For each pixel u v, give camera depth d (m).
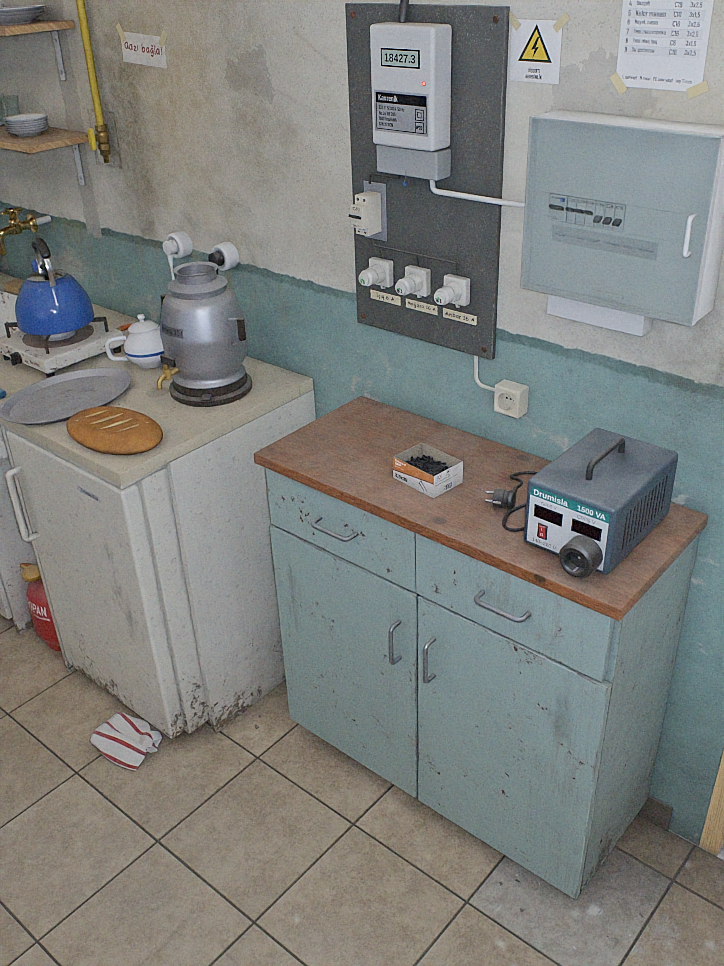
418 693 1.976
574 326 1.745
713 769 1.981
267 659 2.530
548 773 1.804
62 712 2.541
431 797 2.114
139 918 1.995
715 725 1.927
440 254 1.864
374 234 1.953
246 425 2.166
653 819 2.159
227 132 2.135
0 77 2.650
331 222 2.041
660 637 1.766
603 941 1.916
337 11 1.794
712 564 1.766
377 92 1.723
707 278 1.480
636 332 1.621
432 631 1.854
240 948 1.929
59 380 2.322
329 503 1.899
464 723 1.914
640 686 1.767
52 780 2.334
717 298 1.539
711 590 1.792
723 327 1.554
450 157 1.747
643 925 1.946
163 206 2.407
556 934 1.934
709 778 2.000
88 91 2.410
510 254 1.771
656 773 2.099
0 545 2.675
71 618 2.472
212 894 2.041
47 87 2.521
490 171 1.706
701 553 1.772
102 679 2.511
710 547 1.753
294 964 1.895
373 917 1.982
